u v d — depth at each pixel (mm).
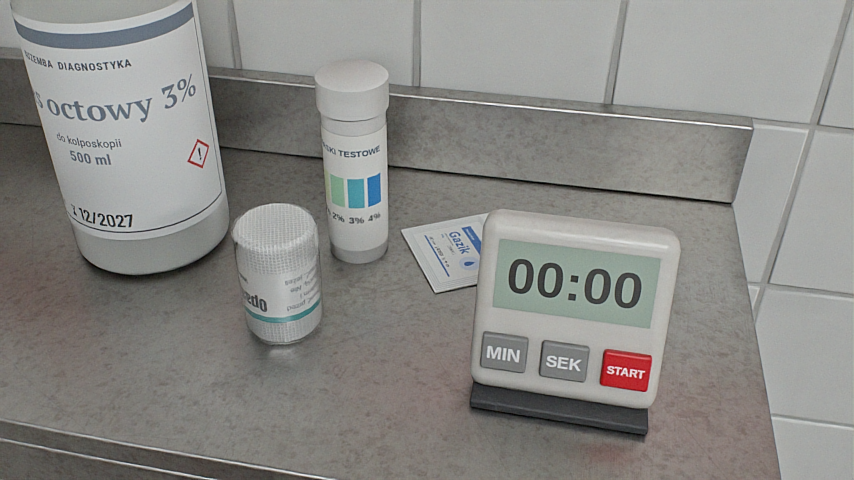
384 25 426
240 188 441
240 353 341
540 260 298
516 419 313
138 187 352
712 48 399
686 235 408
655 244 290
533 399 316
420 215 422
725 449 302
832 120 406
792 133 414
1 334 350
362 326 354
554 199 434
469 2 410
